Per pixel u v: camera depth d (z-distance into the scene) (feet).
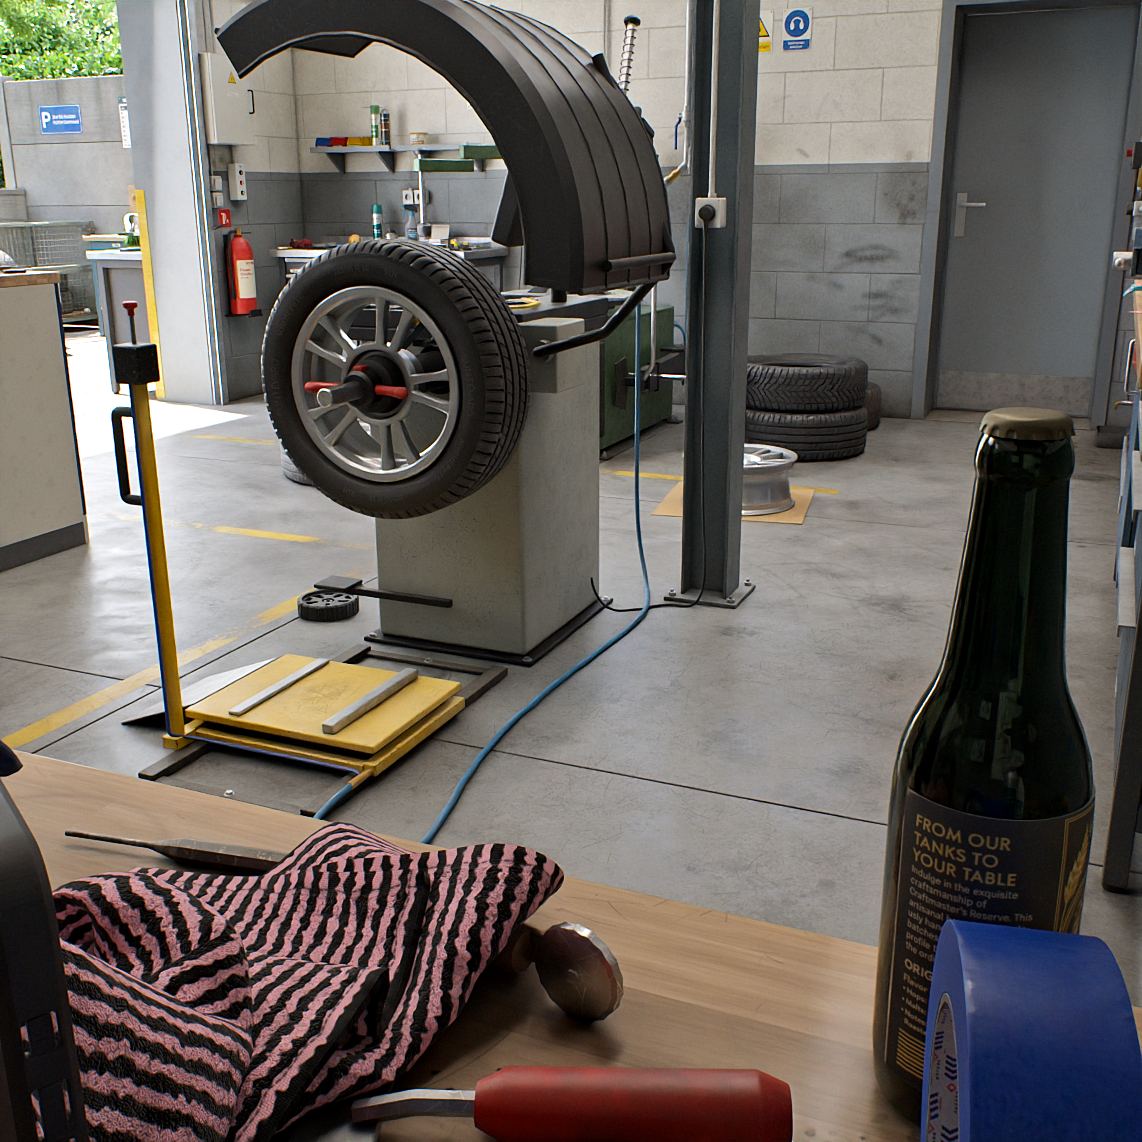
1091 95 19.832
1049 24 19.800
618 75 21.730
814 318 21.497
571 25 21.827
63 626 11.214
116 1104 1.035
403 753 8.378
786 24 20.357
